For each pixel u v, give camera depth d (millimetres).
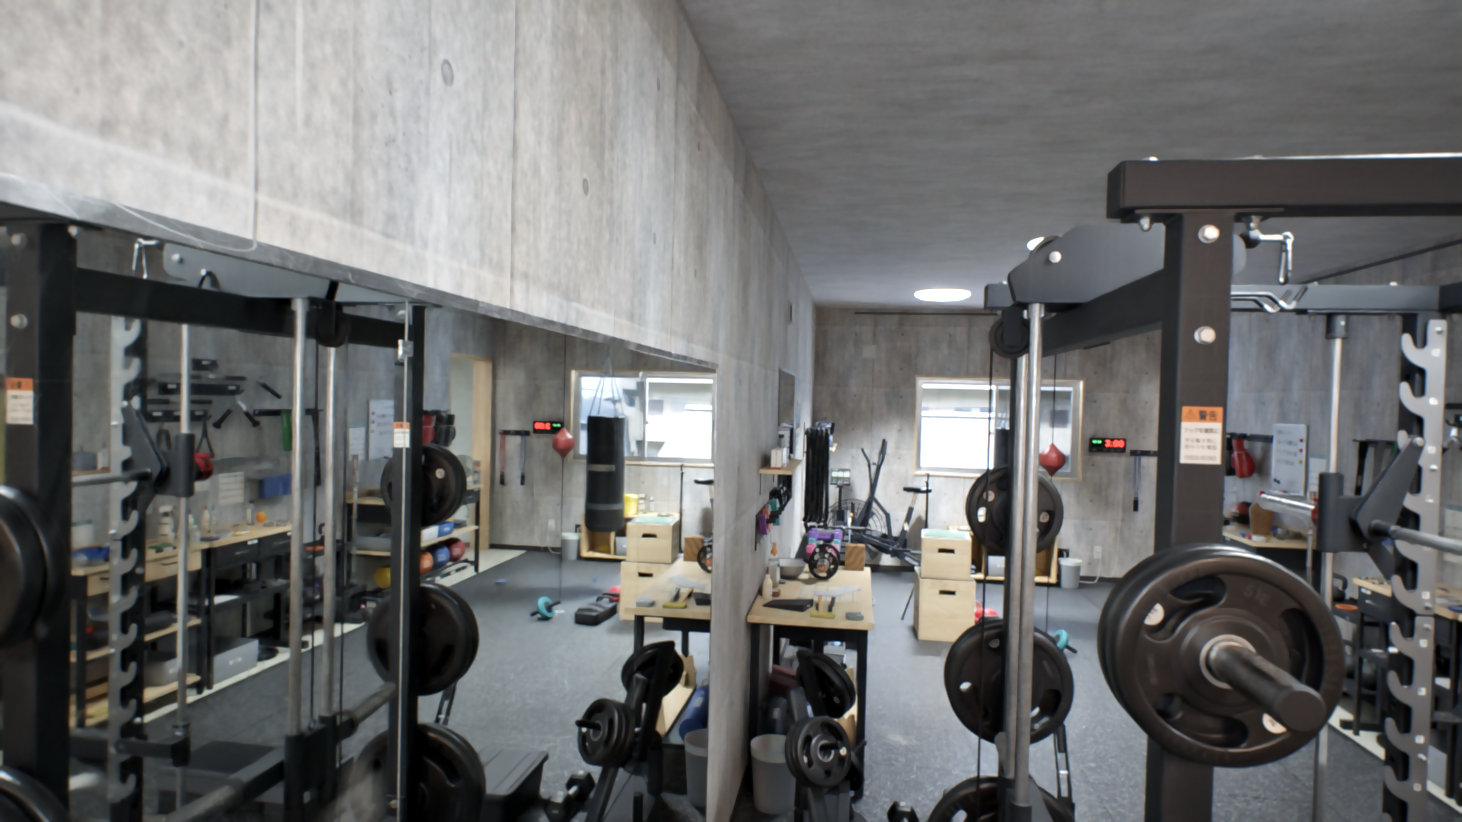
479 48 995
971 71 2402
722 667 3002
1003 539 2322
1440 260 4476
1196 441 1081
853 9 2041
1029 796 1800
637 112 1688
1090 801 3644
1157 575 995
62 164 482
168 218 546
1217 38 2150
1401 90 2463
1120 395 8172
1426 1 1931
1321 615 966
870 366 8540
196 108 578
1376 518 2062
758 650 3670
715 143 2571
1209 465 1079
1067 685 2300
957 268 5884
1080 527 8250
